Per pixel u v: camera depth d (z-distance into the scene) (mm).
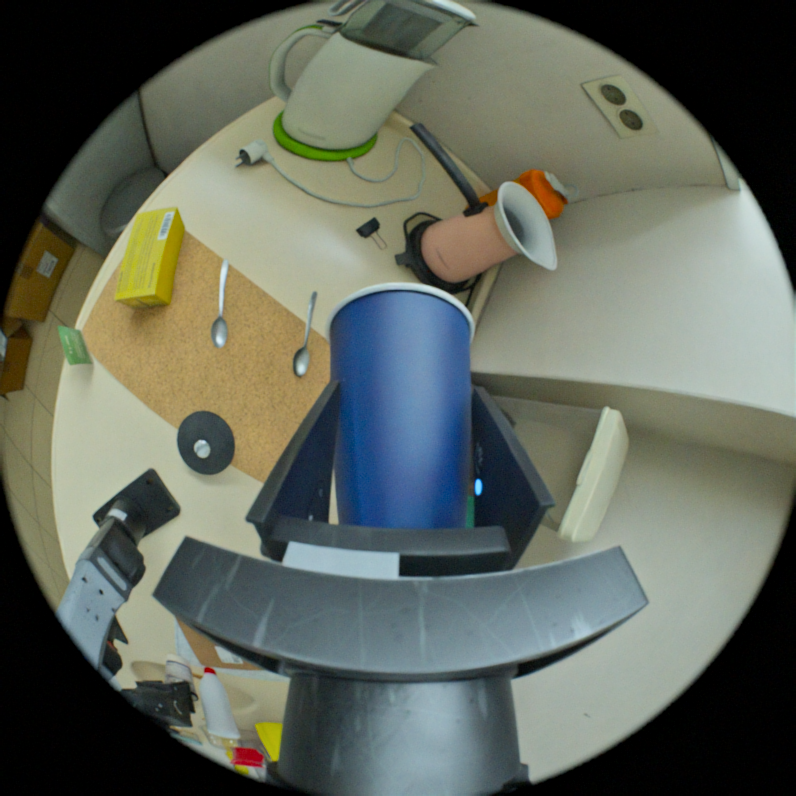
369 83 146
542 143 256
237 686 284
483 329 417
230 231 260
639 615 136
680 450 193
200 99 187
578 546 258
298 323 326
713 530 109
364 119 219
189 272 240
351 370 120
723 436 125
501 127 262
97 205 259
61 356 462
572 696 116
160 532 246
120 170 249
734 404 90
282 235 297
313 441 83
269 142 244
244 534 318
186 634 239
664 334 173
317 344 343
